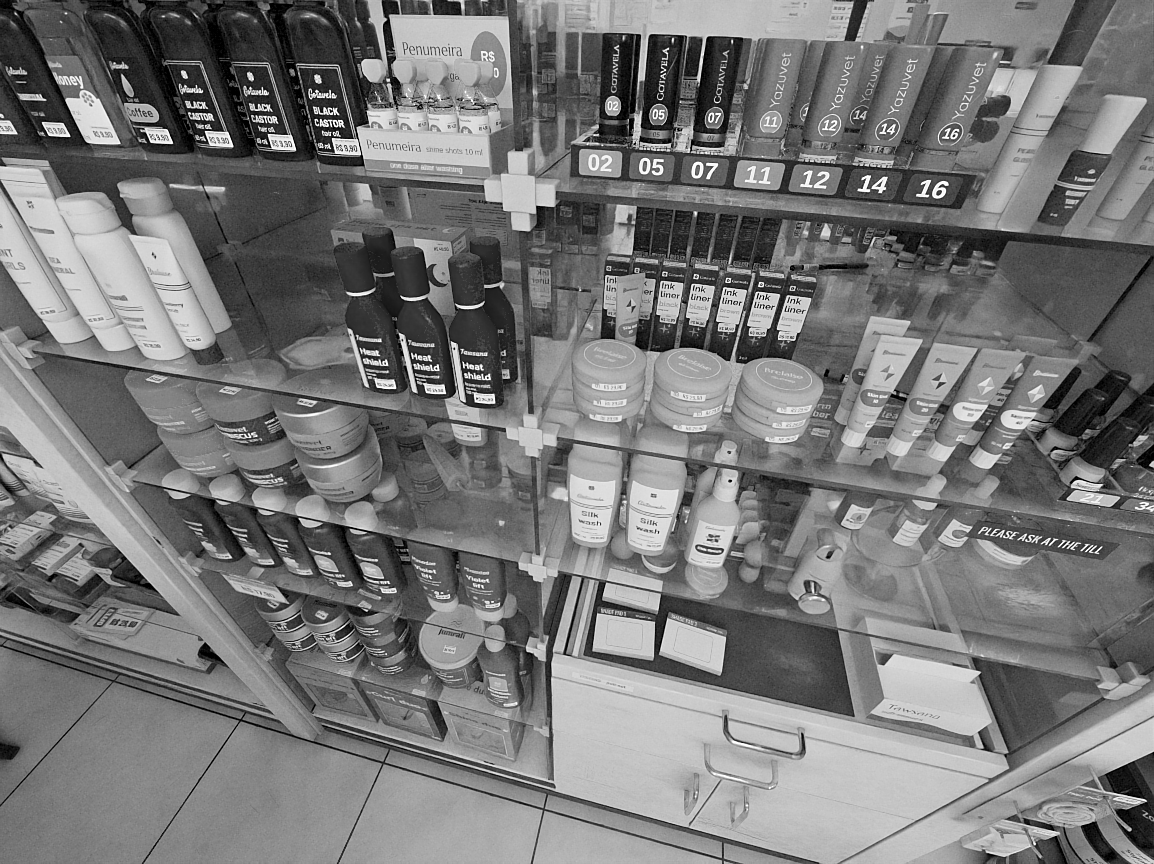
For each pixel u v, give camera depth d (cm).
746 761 72.3
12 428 57.5
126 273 44.8
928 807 68.8
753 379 41.1
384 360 44.2
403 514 70.9
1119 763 52.4
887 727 61.5
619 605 73.9
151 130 35.1
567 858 104.7
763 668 66.9
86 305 48.2
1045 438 40.5
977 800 65.0
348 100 31.5
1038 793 59.9
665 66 27.0
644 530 53.9
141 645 118.9
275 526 67.3
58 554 105.4
